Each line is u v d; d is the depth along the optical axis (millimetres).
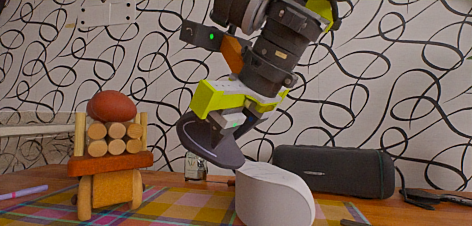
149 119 697
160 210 374
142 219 341
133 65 717
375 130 560
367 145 563
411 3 554
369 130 563
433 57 539
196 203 406
